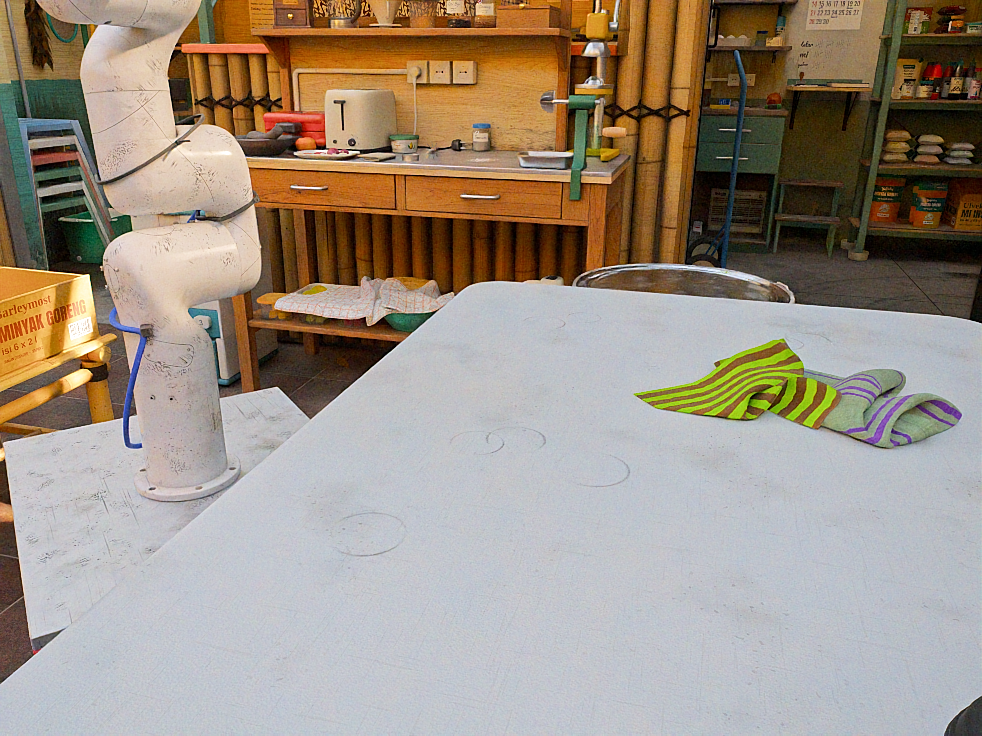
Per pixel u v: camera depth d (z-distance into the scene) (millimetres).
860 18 4631
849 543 557
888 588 509
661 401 790
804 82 4779
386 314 2417
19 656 1485
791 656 449
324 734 393
